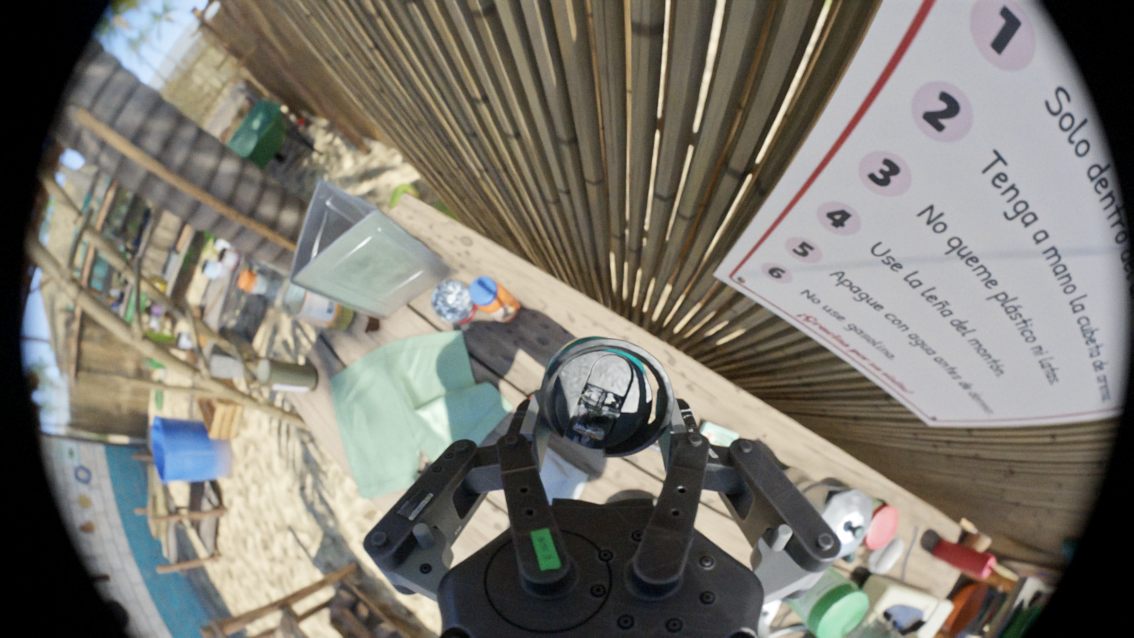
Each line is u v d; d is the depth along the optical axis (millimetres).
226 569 1225
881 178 104
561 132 269
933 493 436
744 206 226
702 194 249
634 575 60
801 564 60
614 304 838
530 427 128
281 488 1361
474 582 62
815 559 56
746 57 120
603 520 83
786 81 118
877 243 136
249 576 1208
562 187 375
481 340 554
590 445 152
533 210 507
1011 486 150
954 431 220
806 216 162
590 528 80
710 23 117
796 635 335
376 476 514
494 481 114
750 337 436
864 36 60
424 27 204
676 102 172
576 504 91
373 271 453
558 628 51
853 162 110
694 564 65
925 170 82
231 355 1353
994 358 103
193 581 1079
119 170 214
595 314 540
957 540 290
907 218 108
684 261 377
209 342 1140
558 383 151
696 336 601
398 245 437
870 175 108
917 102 64
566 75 199
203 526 1226
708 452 106
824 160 122
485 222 769
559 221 486
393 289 523
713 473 106
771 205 176
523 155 358
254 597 1153
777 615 360
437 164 555
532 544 68
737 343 492
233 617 403
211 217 552
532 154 339
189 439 1124
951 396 167
